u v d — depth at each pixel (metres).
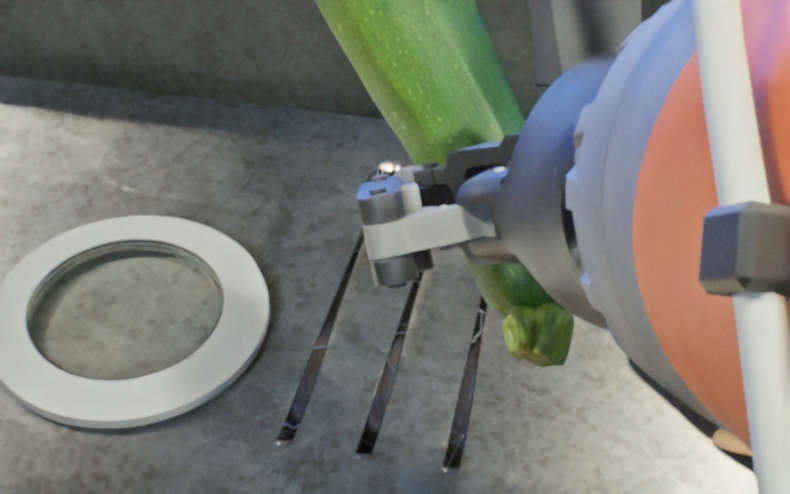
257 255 0.738
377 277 0.382
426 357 0.684
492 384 0.671
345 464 0.638
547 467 0.635
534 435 0.648
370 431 0.651
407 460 0.639
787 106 0.179
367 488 0.628
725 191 0.179
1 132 0.817
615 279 0.271
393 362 0.676
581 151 0.289
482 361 0.682
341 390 0.670
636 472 0.632
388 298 0.714
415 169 0.462
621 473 0.631
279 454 0.642
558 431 0.650
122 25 0.815
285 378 0.676
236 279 0.708
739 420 0.226
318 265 0.732
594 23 0.370
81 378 0.660
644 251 0.248
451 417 0.657
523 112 0.797
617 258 0.266
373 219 0.378
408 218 0.379
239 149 0.802
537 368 0.678
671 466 0.634
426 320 0.702
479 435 0.649
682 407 0.659
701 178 0.212
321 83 0.813
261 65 0.814
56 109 0.832
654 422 0.653
